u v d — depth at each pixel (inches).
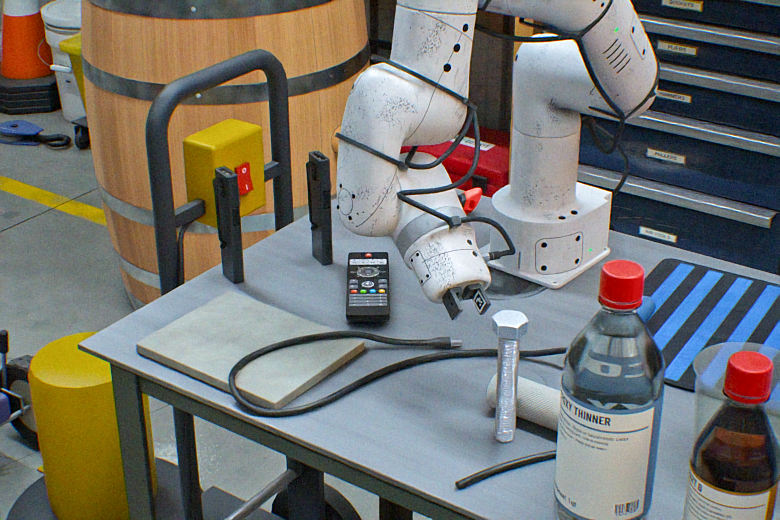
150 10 101.40
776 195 104.46
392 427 48.31
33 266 129.50
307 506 82.18
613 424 39.74
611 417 39.64
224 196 57.19
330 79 107.05
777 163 103.34
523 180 58.10
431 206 48.48
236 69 64.62
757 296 57.16
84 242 134.46
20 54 169.47
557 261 58.65
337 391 50.08
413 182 48.76
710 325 54.84
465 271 47.77
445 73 47.40
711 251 110.05
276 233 63.75
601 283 39.20
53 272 128.27
